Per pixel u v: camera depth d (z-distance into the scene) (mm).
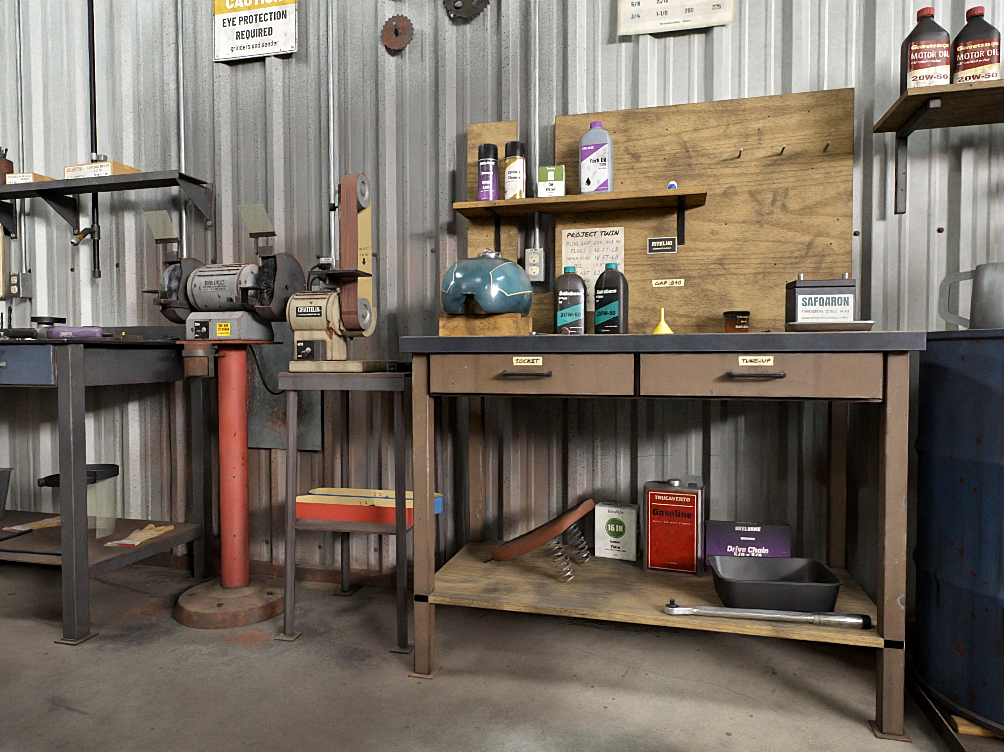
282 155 2458
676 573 1858
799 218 1966
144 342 2153
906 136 1865
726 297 2026
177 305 2143
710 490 2082
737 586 1575
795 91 1983
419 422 1703
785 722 1502
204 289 2113
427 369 1694
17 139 2779
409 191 2338
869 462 1962
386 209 2332
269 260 2071
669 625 1557
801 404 2019
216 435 2574
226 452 2152
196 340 2113
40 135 2738
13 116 2781
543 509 2250
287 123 2452
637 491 2145
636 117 2078
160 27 2582
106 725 1498
